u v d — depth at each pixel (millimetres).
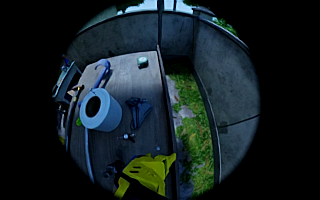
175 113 1134
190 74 1458
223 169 535
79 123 269
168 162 128
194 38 1085
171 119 254
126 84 377
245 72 386
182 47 1342
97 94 231
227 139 630
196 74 1326
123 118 303
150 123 297
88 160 177
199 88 1291
